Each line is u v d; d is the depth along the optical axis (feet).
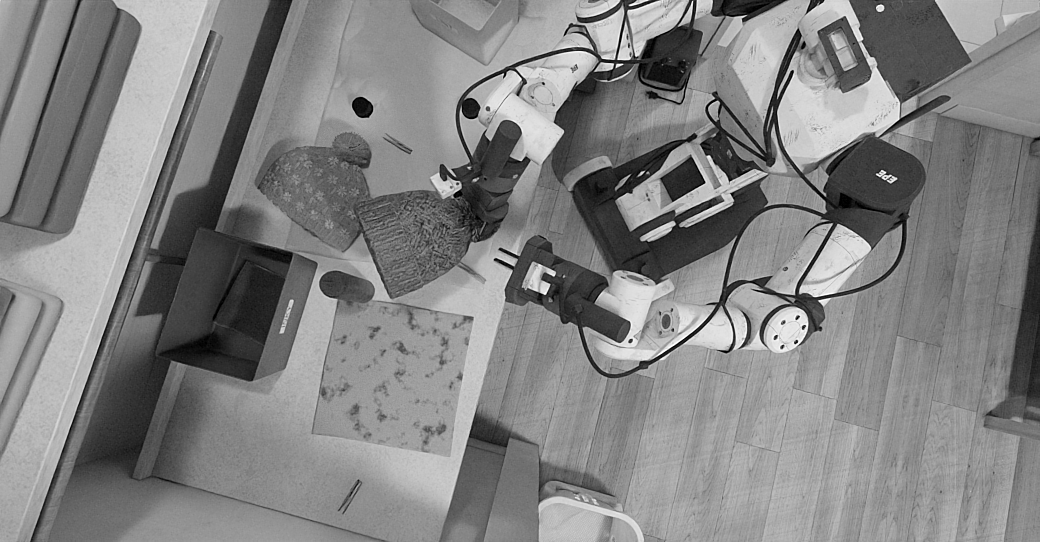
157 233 3.471
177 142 2.185
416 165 3.626
